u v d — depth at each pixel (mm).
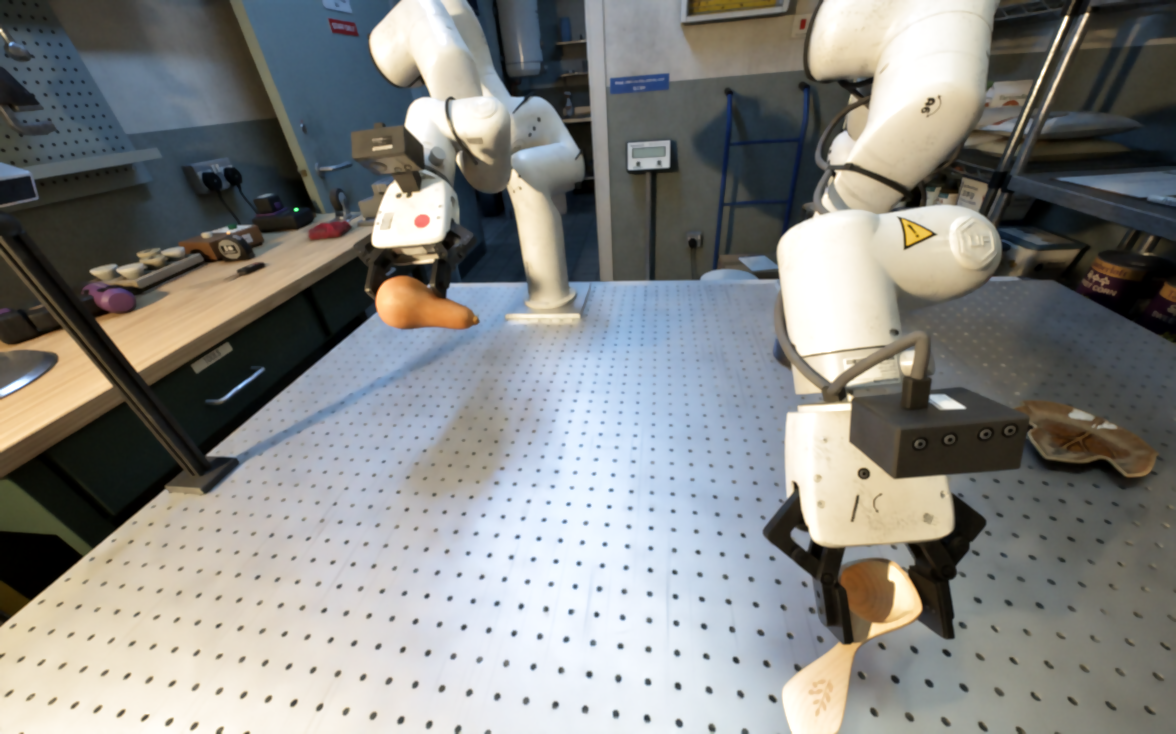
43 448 613
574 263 3533
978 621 386
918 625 387
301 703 371
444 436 647
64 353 803
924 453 228
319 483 585
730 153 2319
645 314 931
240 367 928
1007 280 947
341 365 844
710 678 365
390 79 723
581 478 559
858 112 646
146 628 436
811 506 309
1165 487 486
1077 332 755
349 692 376
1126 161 1272
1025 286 911
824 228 309
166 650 416
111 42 1173
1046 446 537
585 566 457
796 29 1996
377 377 798
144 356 769
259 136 1623
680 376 731
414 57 675
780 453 570
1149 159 1197
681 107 2227
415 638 409
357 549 495
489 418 676
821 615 321
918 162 396
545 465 583
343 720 359
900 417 235
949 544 310
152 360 754
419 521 521
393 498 554
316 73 1655
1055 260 1380
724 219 2513
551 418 664
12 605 737
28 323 856
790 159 2302
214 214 1456
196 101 1395
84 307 470
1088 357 693
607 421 649
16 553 1001
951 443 226
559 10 4943
